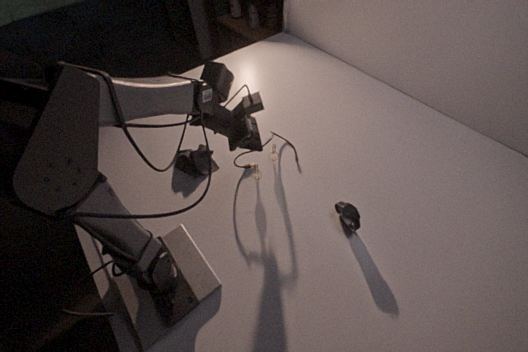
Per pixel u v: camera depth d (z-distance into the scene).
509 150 0.698
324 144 0.718
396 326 0.449
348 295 0.480
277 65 0.974
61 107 0.176
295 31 1.102
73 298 1.098
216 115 0.460
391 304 0.470
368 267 0.512
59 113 0.176
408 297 0.477
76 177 0.203
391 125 0.764
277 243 0.545
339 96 0.852
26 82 0.189
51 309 1.073
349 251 0.532
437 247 0.535
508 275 0.500
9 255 1.217
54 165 0.183
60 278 1.149
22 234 1.282
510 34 0.575
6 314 1.063
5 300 1.096
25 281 1.144
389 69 0.854
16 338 1.010
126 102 0.240
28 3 3.176
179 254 0.519
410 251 0.530
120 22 2.802
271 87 0.886
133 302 0.465
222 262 0.521
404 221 0.572
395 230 0.559
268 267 0.514
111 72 2.187
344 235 0.554
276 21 1.544
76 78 0.181
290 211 0.591
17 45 2.501
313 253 0.531
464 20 0.626
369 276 0.501
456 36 0.656
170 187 0.635
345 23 0.887
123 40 2.544
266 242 0.546
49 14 2.949
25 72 0.201
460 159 0.680
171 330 0.449
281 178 0.649
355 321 0.454
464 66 0.679
